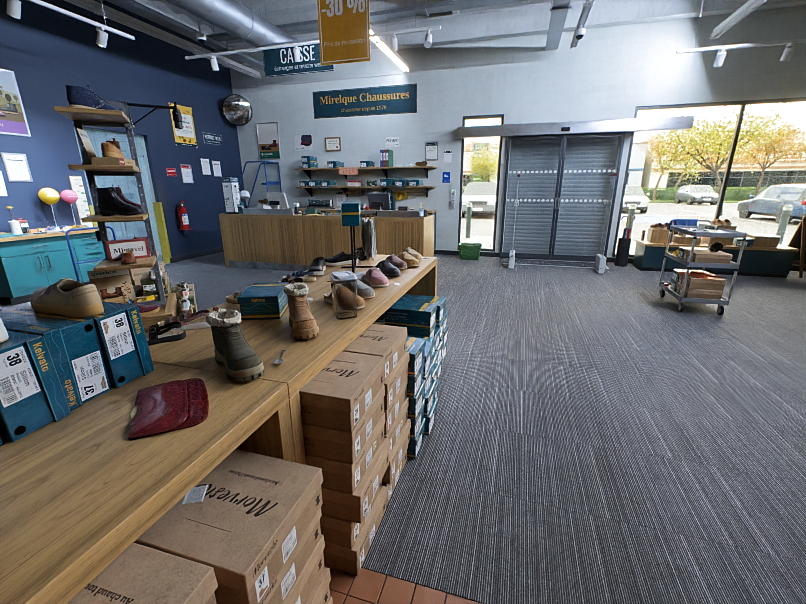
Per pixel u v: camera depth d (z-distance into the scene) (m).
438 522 1.599
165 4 6.561
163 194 6.825
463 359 3.101
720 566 1.411
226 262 6.701
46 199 4.963
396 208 7.889
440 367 2.851
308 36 7.281
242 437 0.947
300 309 1.487
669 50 5.927
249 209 6.276
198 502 0.940
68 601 0.585
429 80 7.029
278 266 6.425
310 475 1.025
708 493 1.745
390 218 5.611
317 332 1.451
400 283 2.271
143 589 0.616
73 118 2.609
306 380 1.228
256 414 0.993
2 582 0.560
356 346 1.548
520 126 6.661
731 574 1.382
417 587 1.341
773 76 5.668
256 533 0.855
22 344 0.866
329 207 8.094
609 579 1.366
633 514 1.635
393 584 1.351
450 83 6.942
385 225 5.670
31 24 4.851
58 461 0.806
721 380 2.753
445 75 6.929
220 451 0.876
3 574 0.571
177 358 1.287
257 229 6.333
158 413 0.946
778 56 5.592
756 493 1.744
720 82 5.859
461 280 5.700
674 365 2.985
